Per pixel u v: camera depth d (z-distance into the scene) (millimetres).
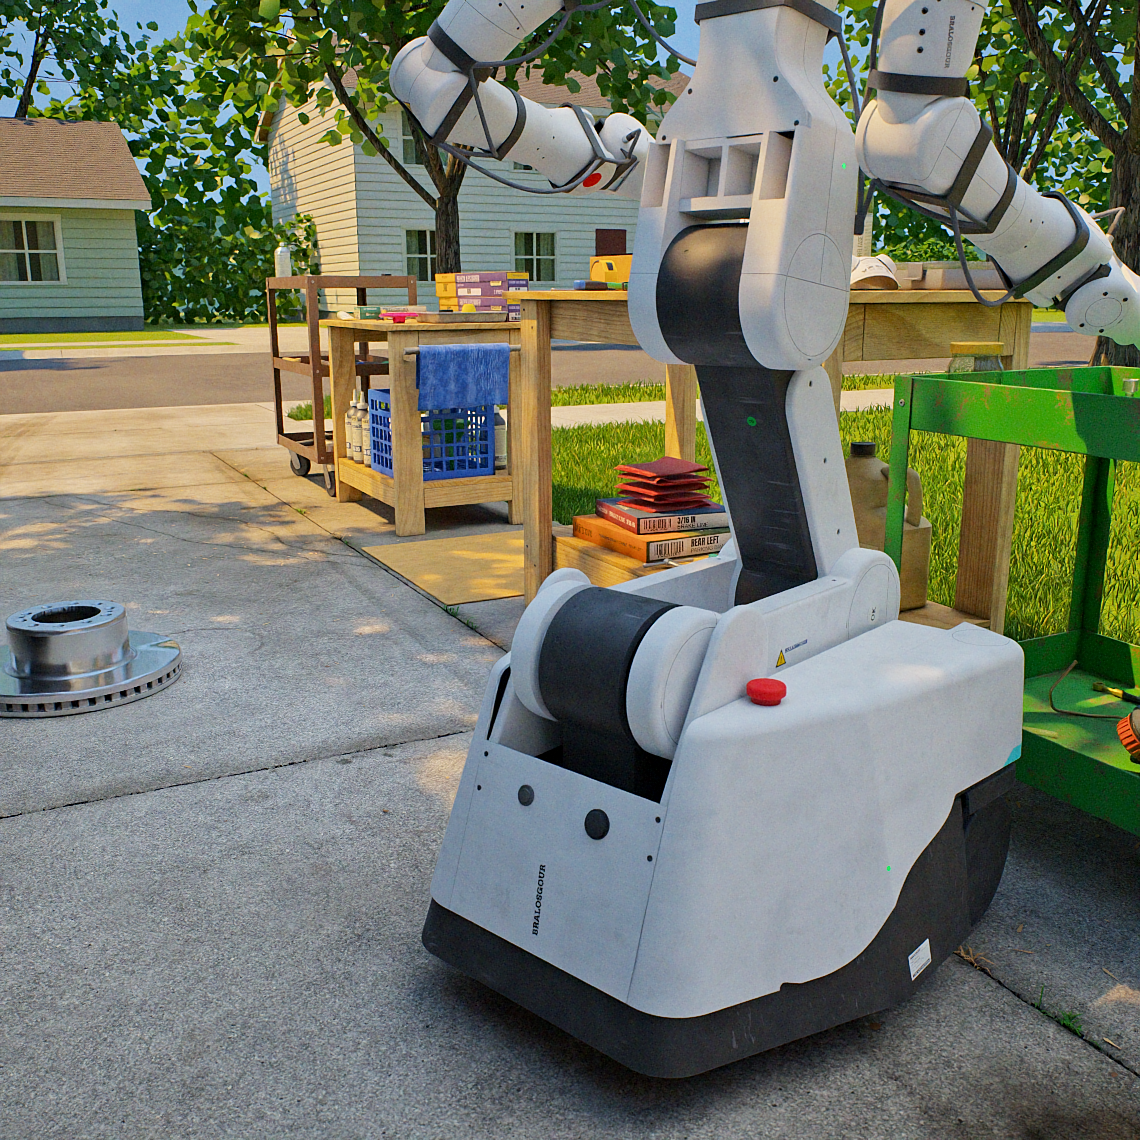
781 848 1099
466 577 3141
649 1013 1062
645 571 2400
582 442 5871
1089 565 1924
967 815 1345
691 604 1390
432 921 1269
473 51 1312
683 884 1064
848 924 1133
